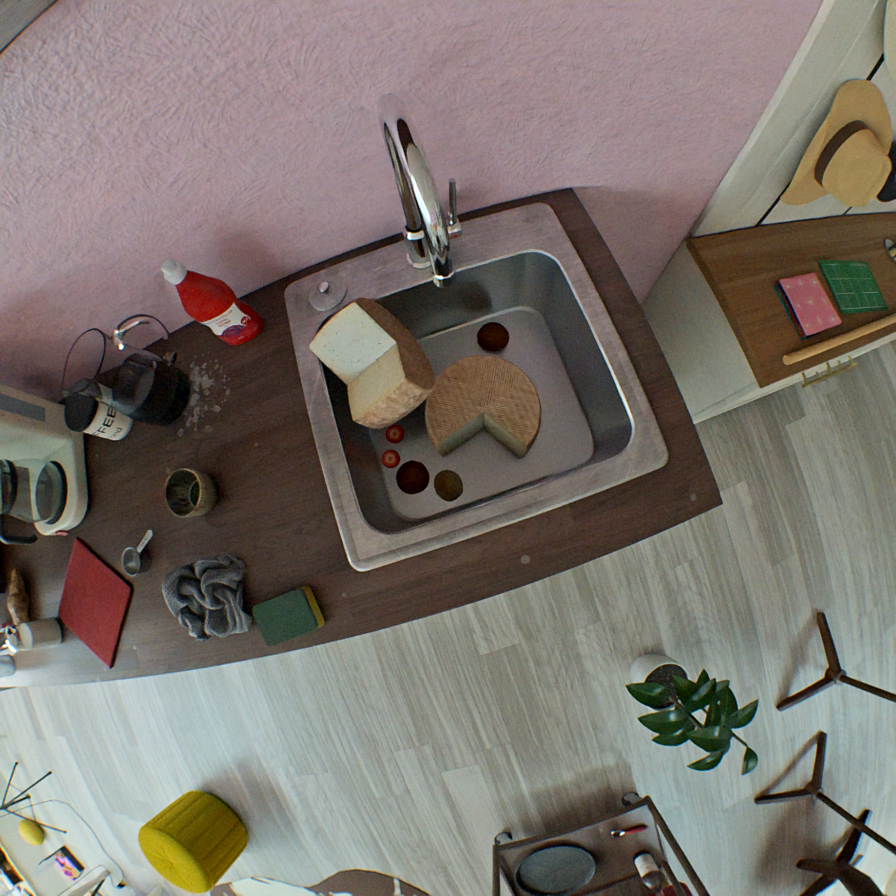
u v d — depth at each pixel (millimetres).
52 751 1360
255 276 645
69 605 591
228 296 545
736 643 1320
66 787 1311
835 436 1425
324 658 1420
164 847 916
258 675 1419
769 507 1403
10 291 379
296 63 320
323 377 635
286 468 613
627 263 1025
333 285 653
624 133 557
